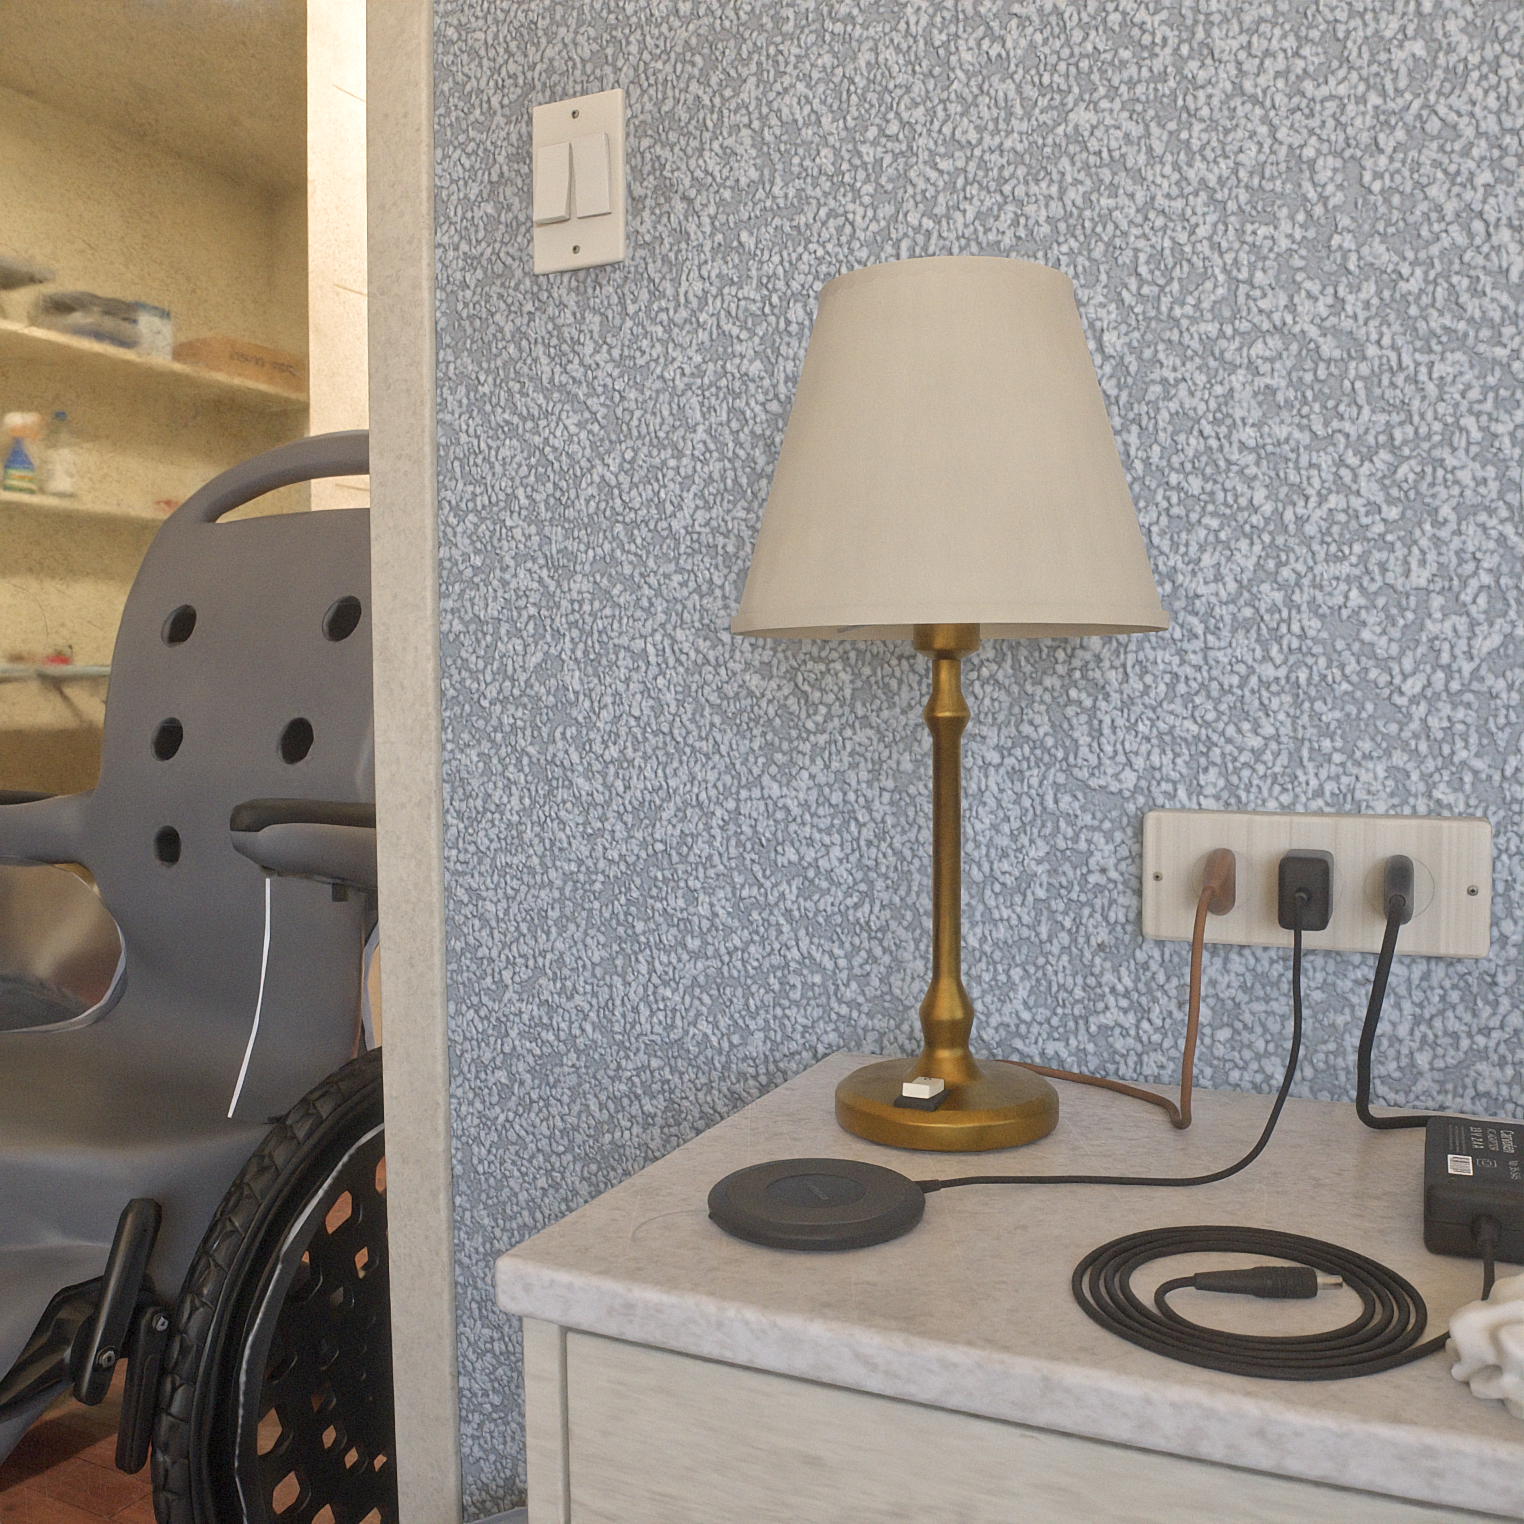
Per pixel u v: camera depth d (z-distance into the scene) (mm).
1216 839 776
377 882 1150
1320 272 764
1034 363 653
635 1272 550
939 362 647
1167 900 789
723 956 941
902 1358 491
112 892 1466
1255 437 782
